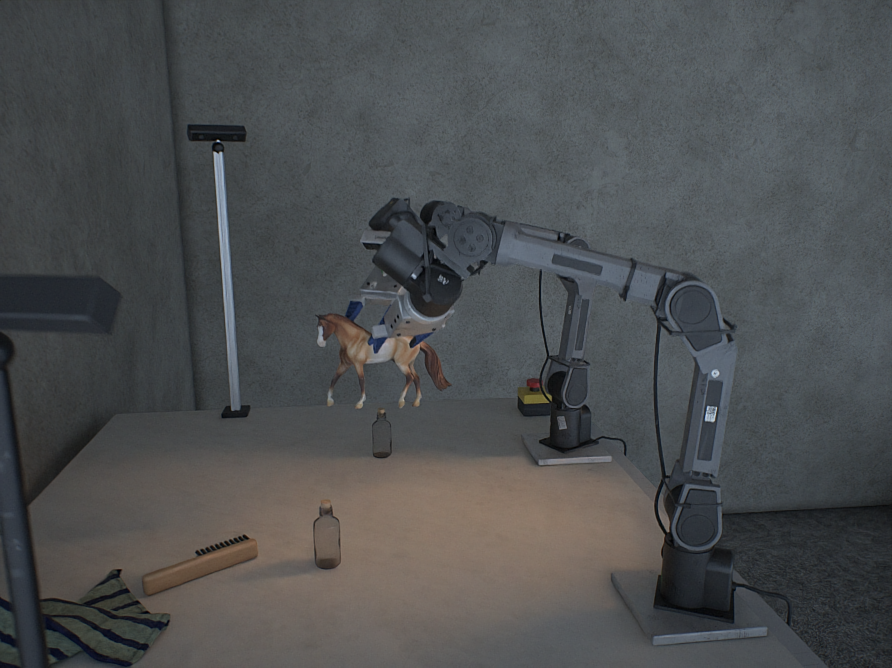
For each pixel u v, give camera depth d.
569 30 2.644
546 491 1.353
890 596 2.547
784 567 2.733
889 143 2.869
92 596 0.998
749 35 2.718
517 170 2.734
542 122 2.705
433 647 0.914
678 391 3.002
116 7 2.000
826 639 2.315
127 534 1.197
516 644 0.919
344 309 2.778
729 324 0.911
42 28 1.530
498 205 2.755
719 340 0.870
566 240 1.413
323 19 2.547
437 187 2.716
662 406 3.009
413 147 2.675
